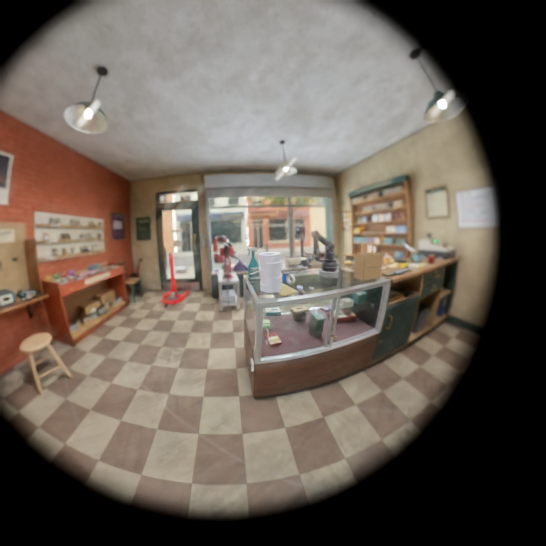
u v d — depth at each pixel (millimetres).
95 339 1432
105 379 911
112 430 501
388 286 768
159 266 3386
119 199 2925
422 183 1197
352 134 1611
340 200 3178
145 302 2695
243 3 378
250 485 270
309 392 807
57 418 420
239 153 2496
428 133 900
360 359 794
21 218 986
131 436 498
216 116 1550
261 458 411
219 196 3218
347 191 2895
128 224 3287
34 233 1151
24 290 961
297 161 2731
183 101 1268
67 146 1496
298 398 780
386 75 598
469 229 617
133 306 2489
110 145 1793
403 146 1355
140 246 3381
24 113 698
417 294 805
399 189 1550
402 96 712
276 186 3136
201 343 1577
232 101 1313
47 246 1324
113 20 363
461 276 700
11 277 835
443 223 960
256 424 636
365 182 2331
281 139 2021
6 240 810
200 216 3344
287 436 517
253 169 3209
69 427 404
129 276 3208
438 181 951
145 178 3283
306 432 511
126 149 1993
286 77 956
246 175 3118
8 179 784
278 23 487
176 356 1348
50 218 1360
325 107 1244
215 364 1247
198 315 2251
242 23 516
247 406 785
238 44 682
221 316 2203
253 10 419
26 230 1052
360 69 661
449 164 748
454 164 683
